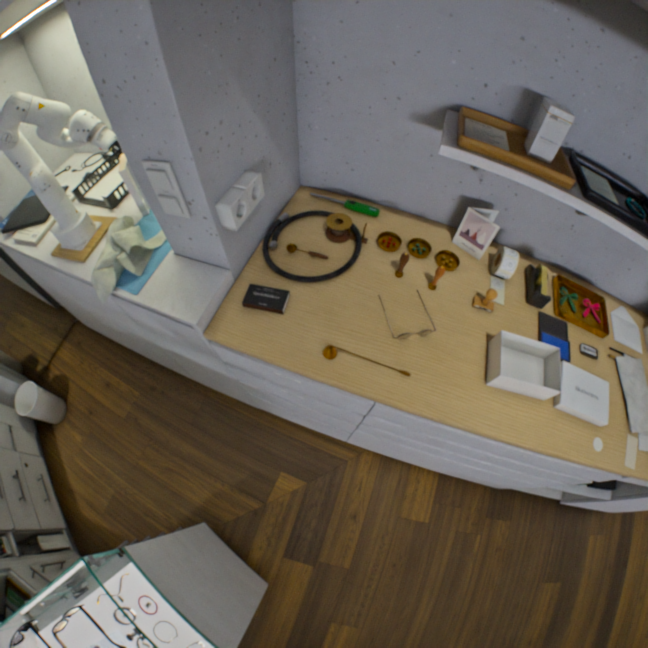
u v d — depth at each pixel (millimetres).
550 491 1236
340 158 881
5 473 957
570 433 614
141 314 839
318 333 752
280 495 1370
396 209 968
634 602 833
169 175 529
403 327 759
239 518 1311
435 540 1246
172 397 1596
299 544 1257
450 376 697
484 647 924
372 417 841
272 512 1330
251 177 654
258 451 1471
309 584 1162
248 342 741
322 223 931
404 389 684
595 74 361
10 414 1223
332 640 1016
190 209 620
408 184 873
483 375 696
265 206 842
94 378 1636
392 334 732
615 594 908
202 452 1461
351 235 895
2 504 824
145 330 1008
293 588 1151
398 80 606
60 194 692
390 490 1376
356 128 771
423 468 1422
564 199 488
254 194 702
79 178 1071
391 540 1259
